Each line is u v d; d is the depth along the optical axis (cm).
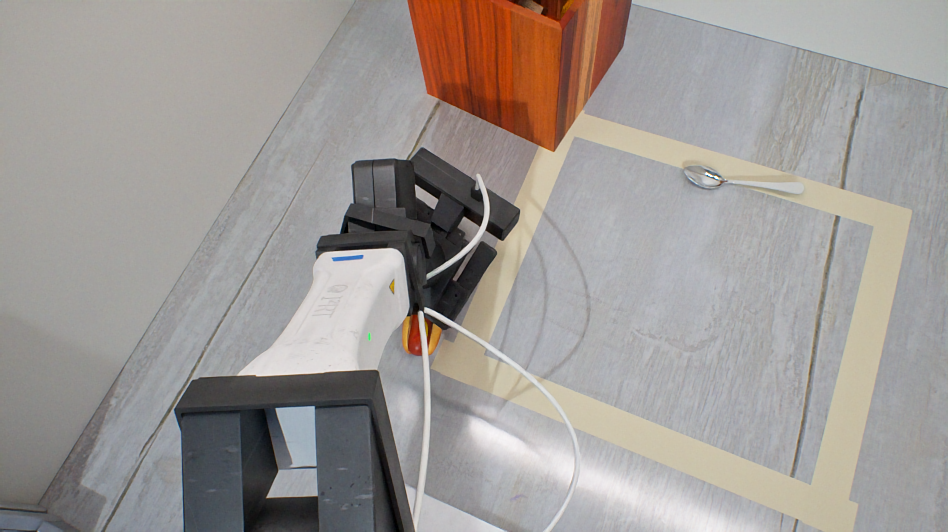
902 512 66.0
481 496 69.9
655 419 71.6
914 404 70.0
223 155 82.5
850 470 67.9
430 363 76.0
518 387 74.1
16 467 68.3
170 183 75.3
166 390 77.2
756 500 67.6
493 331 76.9
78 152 62.0
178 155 74.9
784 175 81.8
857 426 69.6
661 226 80.4
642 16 93.4
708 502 67.9
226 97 79.1
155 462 74.0
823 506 66.8
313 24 90.7
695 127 85.6
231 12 74.8
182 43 69.5
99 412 76.8
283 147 89.4
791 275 76.7
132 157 68.6
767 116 85.4
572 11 66.4
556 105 76.7
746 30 90.2
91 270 68.7
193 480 30.1
